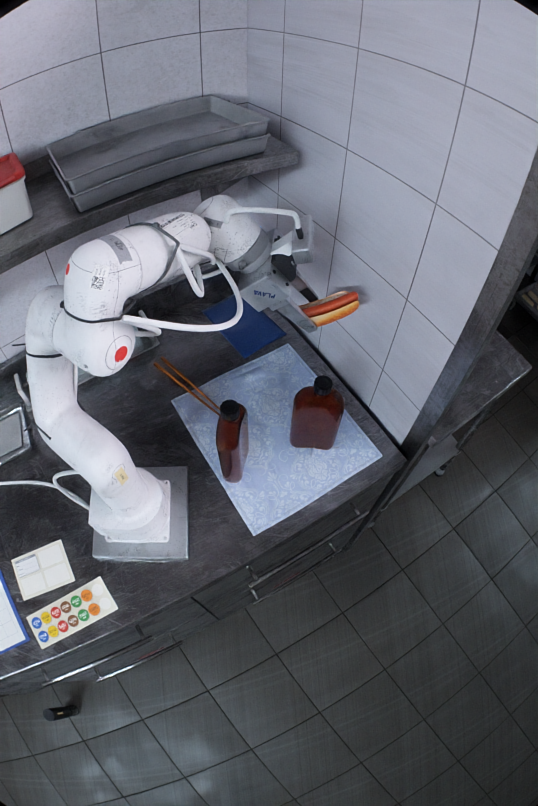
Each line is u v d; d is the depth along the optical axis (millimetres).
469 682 1335
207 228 507
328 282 894
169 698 1318
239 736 1245
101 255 398
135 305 1036
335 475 885
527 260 453
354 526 1270
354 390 1020
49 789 989
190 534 813
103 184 530
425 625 1485
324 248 842
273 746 1223
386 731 1246
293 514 840
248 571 908
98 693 1298
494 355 1179
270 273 593
